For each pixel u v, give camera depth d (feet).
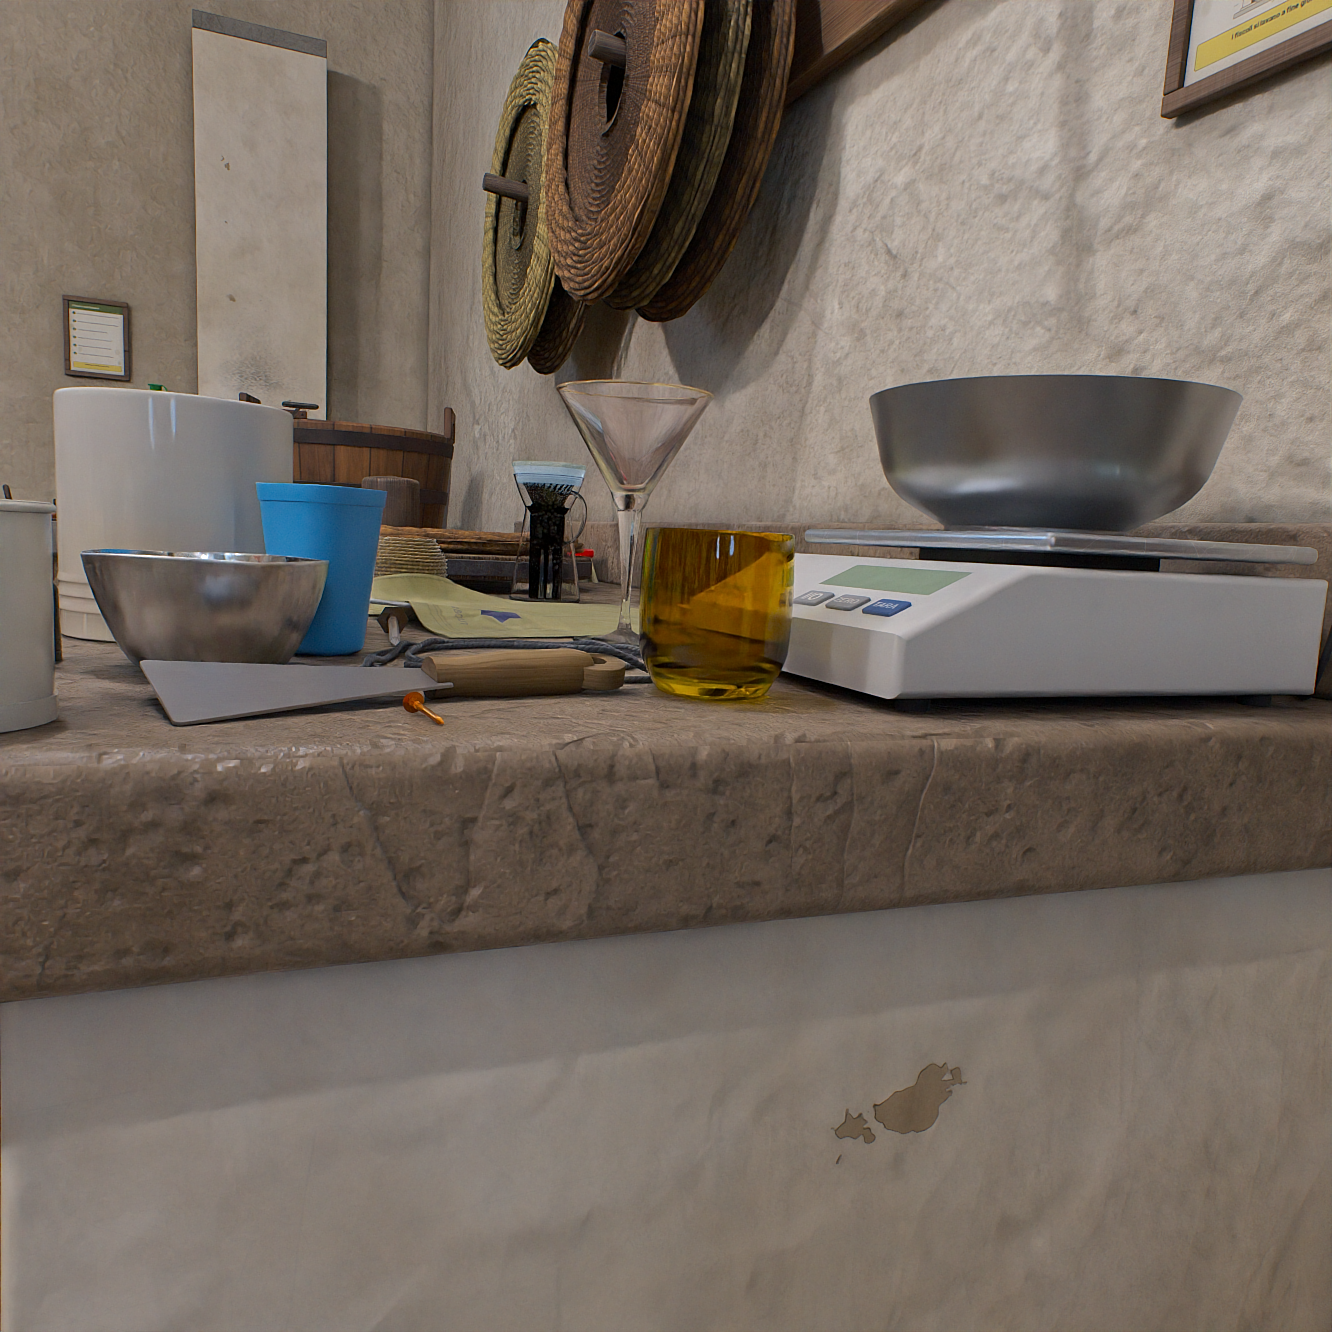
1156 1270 2.081
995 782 1.611
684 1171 1.645
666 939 1.580
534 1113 1.535
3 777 1.116
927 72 3.699
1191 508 2.692
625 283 4.834
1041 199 3.187
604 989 1.552
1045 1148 1.930
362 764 1.253
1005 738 1.623
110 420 2.064
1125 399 1.897
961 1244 1.882
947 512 2.179
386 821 1.266
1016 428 1.949
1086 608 1.804
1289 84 2.467
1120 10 2.920
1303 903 2.108
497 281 7.135
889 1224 1.814
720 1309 1.704
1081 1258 2.000
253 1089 1.379
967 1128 1.854
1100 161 2.978
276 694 1.452
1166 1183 2.062
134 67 11.024
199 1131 1.360
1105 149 2.962
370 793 1.254
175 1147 1.352
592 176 4.927
